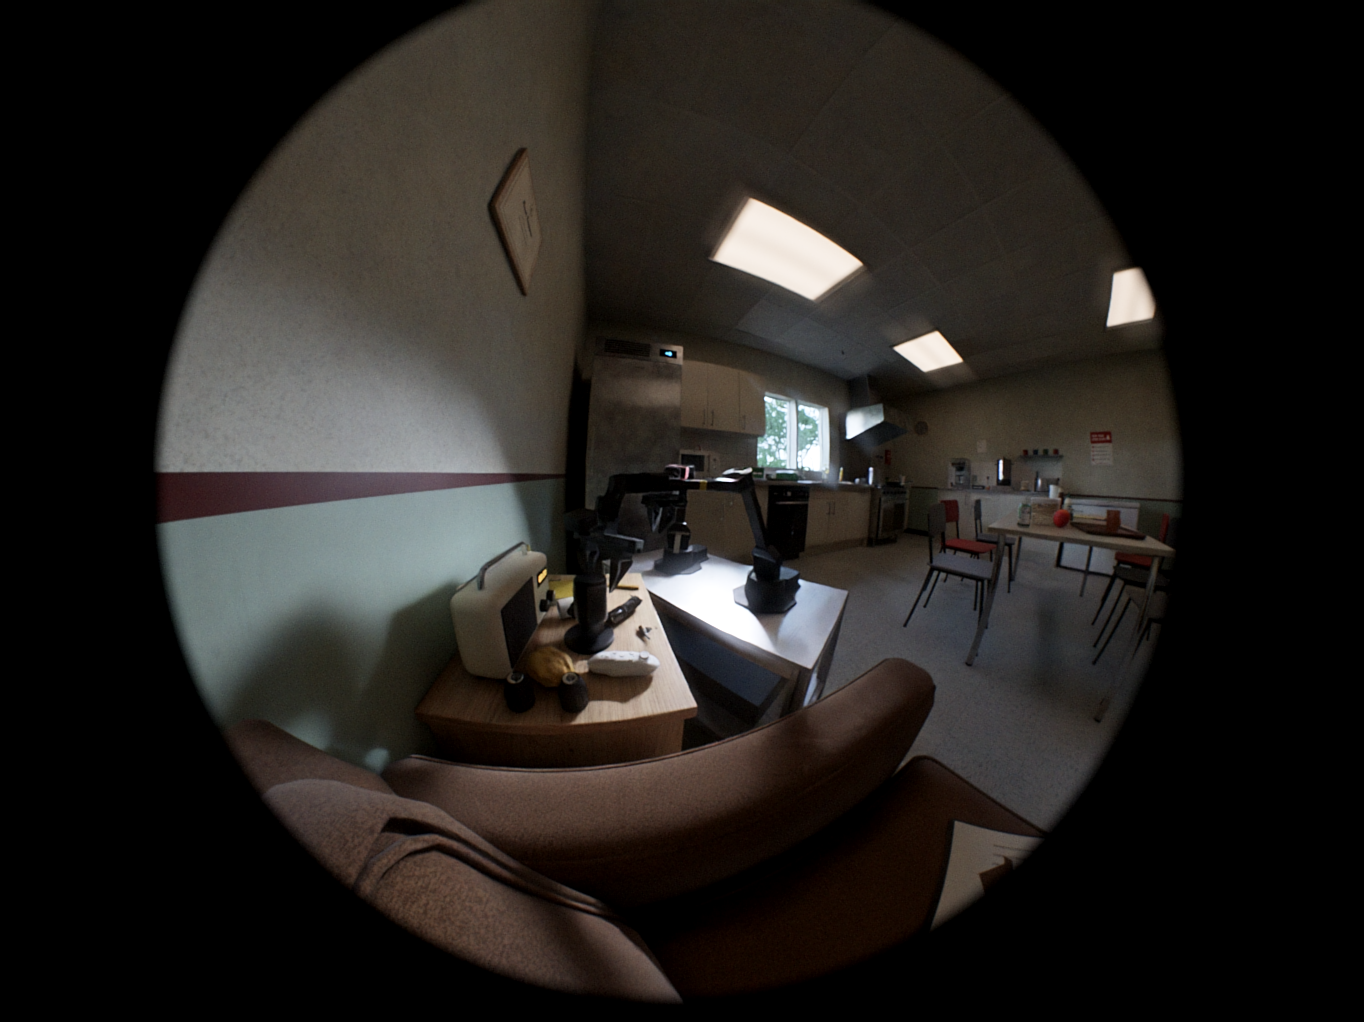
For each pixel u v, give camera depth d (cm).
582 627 41.6
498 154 22.0
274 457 6.8
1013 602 90.0
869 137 44.1
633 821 11.9
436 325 26.4
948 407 283.5
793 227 116.6
